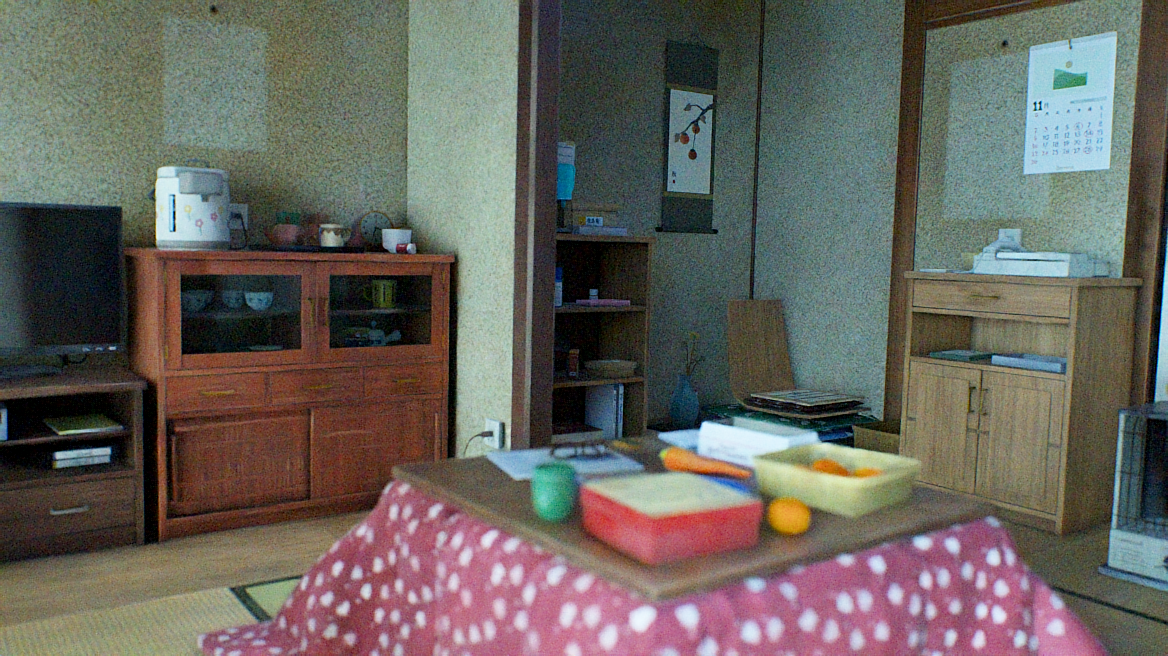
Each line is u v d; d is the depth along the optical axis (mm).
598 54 3948
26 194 2814
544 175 2793
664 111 4175
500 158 2949
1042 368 3051
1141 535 2564
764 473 1721
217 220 2829
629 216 4113
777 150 4415
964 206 3649
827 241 4192
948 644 1573
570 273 3921
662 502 1398
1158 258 3100
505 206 2933
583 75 3914
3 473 2559
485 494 1685
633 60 4055
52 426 2652
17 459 2721
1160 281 3097
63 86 2845
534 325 2817
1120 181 3181
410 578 1744
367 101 3392
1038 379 3015
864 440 3624
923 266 3803
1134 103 3137
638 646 1217
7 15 2749
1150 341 3117
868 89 3992
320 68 3285
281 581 2410
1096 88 3232
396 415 3084
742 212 4498
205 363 2721
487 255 3032
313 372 2904
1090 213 3264
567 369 3765
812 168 4249
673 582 1267
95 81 2893
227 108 3120
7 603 2221
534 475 1540
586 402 3960
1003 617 1623
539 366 2839
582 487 1491
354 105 3366
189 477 2744
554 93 2789
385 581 1814
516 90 2861
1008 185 3502
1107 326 3027
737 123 4432
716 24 4306
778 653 1325
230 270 2739
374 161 3426
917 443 3380
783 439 1880
